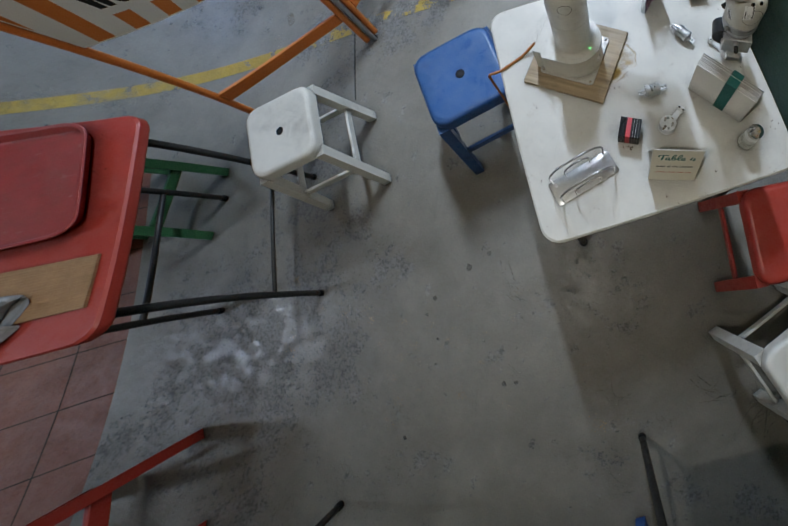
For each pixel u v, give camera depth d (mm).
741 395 1397
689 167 820
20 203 892
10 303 822
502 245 1558
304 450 1363
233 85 1462
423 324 1486
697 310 1483
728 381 1412
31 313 827
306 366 1442
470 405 1407
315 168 1653
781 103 1562
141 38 1859
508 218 1584
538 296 1509
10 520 1360
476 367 1444
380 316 1494
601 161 884
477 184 1619
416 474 1339
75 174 908
